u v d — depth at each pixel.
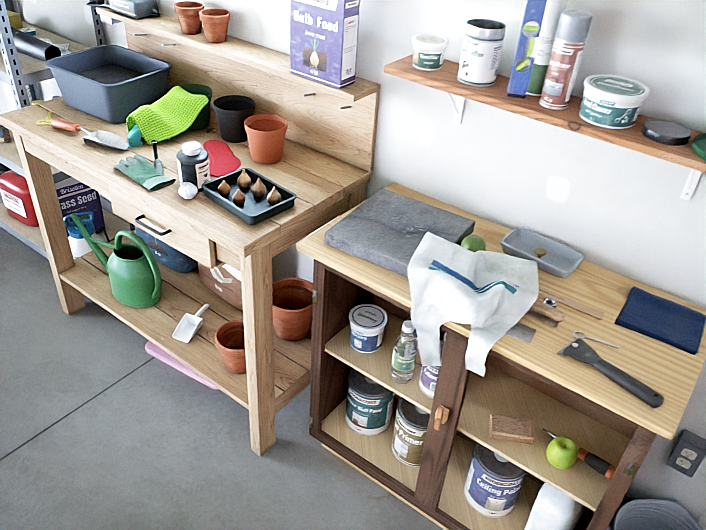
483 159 1.715
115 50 2.336
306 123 2.031
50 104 2.231
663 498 1.855
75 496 1.985
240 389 2.095
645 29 1.332
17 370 2.395
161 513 1.956
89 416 2.241
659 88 1.366
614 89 1.319
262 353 1.889
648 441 1.293
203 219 1.685
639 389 1.257
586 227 1.618
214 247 1.772
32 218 2.965
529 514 1.892
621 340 1.405
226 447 2.169
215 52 1.985
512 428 1.655
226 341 2.163
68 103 2.217
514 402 1.767
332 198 1.844
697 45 1.287
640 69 1.372
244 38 2.062
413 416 1.924
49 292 2.774
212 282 2.459
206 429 2.225
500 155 1.677
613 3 1.347
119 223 3.070
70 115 2.166
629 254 1.579
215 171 1.892
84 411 2.257
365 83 1.804
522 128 1.604
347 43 1.696
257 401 1.982
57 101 2.255
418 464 1.994
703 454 1.655
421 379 1.772
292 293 2.336
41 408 2.257
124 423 2.225
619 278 1.598
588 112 1.348
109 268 2.351
